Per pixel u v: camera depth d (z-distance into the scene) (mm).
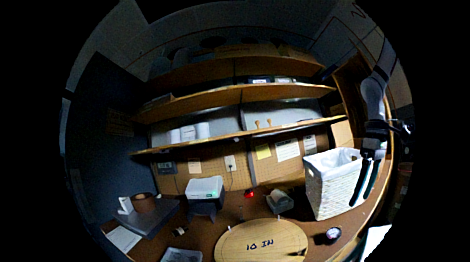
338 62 704
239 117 799
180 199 588
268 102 824
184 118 783
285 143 748
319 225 177
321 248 84
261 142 742
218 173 706
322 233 136
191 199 449
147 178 666
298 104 837
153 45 713
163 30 571
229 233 259
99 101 225
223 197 552
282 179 640
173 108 577
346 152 303
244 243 201
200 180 545
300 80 874
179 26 623
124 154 475
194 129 575
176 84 679
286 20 675
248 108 811
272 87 561
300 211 300
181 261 103
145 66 986
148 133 696
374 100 61
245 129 730
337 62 713
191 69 573
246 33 979
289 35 956
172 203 405
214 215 383
